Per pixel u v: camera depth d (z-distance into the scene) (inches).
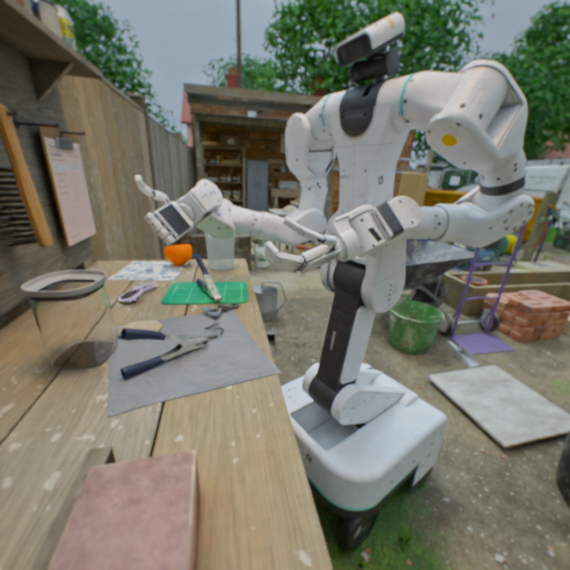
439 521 44.45
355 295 34.87
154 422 16.82
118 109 70.83
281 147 288.82
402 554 40.32
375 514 40.37
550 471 53.16
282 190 278.23
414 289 102.63
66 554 8.85
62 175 34.80
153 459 11.84
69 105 47.72
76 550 8.95
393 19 24.13
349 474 35.06
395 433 40.89
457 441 58.44
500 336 100.09
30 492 12.93
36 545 11.15
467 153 23.53
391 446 38.85
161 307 30.97
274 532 11.88
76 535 9.31
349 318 35.76
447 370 80.62
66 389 18.97
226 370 21.55
